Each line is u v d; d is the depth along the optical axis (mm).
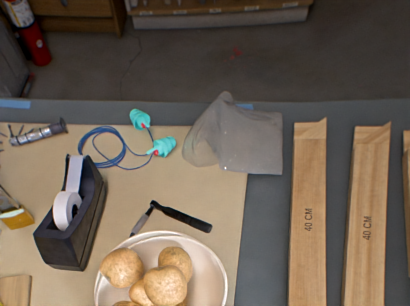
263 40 2032
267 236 580
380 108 644
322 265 532
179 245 480
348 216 563
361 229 546
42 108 740
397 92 1797
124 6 2183
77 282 587
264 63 1973
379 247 532
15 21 1979
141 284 458
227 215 601
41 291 588
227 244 581
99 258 598
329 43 1962
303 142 615
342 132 636
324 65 1916
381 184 569
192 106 698
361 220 551
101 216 629
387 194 582
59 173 673
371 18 1977
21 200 660
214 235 590
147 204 627
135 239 481
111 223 621
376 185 570
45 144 703
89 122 713
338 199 589
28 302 575
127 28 2195
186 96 1956
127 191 642
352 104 654
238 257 572
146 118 683
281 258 563
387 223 564
